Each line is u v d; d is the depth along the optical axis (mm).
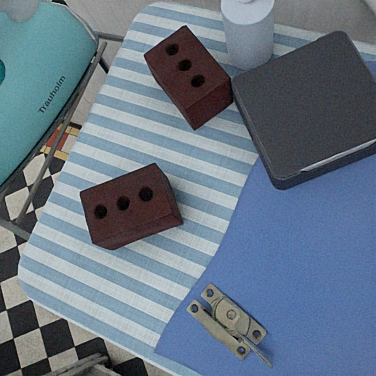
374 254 320
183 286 345
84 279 365
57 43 390
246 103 328
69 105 430
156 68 348
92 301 358
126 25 578
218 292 333
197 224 357
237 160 364
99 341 1224
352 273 319
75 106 438
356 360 303
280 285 328
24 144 409
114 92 411
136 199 321
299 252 332
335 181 340
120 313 350
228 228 348
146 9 430
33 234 390
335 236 329
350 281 318
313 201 340
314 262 327
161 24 420
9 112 381
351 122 303
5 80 371
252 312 327
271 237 339
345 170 341
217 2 445
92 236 320
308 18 412
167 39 355
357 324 309
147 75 408
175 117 389
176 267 351
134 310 349
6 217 1405
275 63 332
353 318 311
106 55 714
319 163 307
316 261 327
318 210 337
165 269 352
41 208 1385
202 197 362
